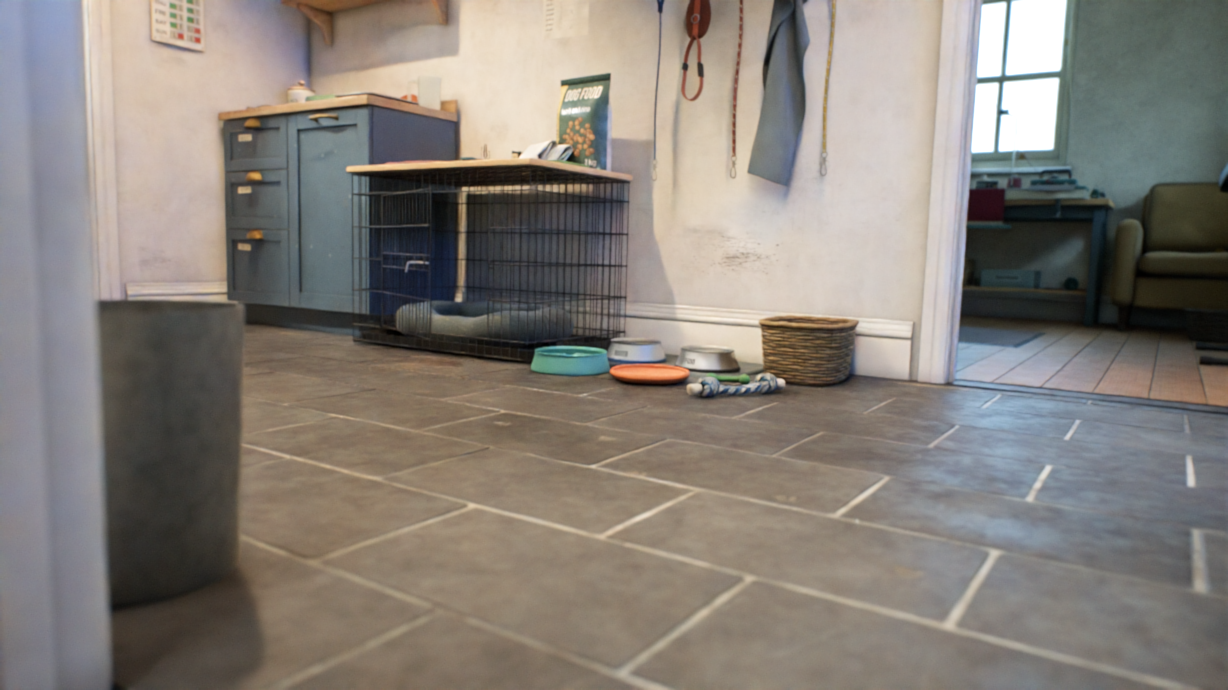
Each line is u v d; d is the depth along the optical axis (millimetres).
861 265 2489
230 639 730
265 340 2953
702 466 1374
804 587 883
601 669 699
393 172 2758
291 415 1682
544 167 2509
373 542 979
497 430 1601
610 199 2792
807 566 943
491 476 1276
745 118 2661
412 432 1559
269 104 3688
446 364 2469
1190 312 4013
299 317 3365
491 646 729
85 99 589
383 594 834
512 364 2523
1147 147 4905
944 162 2323
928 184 2366
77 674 610
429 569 901
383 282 2824
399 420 1666
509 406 1849
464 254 3386
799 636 767
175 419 790
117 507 774
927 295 2373
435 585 859
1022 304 5321
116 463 769
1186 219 4578
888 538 1044
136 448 773
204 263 3501
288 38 3738
